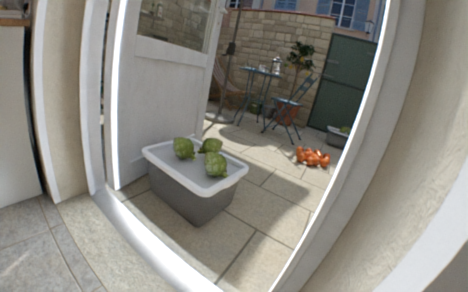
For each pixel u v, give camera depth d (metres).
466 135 0.057
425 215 0.074
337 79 2.841
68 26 0.502
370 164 0.195
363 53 2.524
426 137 0.100
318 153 1.872
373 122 0.185
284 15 3.034
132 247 0.611
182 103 1.181
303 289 0.261
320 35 2.820
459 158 0.060
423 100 0.117
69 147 0.666
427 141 0.098
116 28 0.584
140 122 0.892
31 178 0.620
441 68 0.092
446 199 0.061
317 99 3.090
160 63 0.883
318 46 2.875
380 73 0.164
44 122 0.549
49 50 0.480
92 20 0.543
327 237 0.239
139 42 0.706
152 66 0.842
